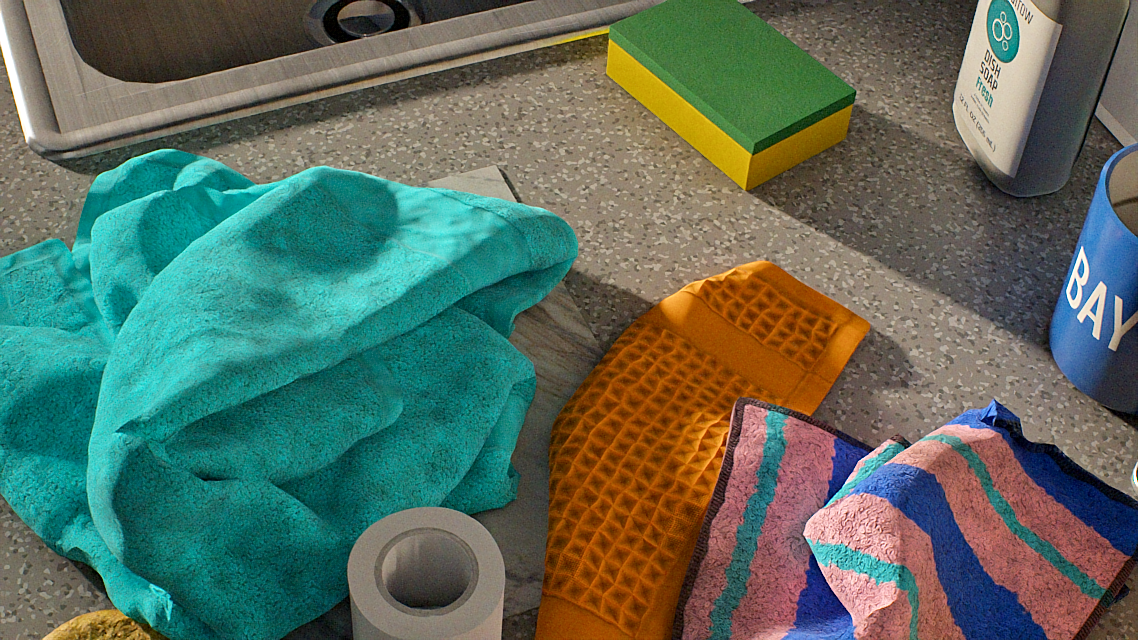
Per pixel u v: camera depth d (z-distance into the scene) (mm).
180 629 594
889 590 594
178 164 780
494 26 873
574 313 738
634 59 827
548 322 734
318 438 617
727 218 787
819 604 625
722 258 769
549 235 738
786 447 665
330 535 598
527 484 673
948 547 630
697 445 666
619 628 615
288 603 598
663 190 798
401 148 807
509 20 877
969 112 816
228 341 617
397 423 647
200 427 607
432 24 871
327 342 643
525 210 744
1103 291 681
